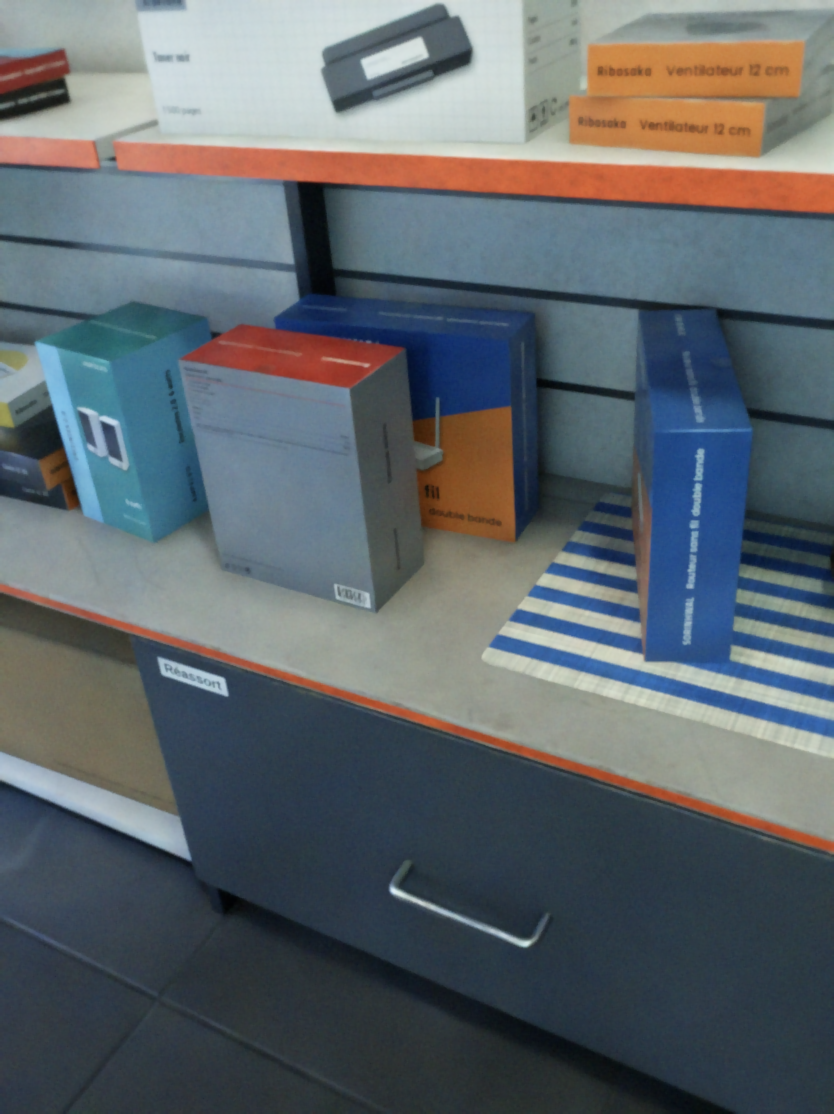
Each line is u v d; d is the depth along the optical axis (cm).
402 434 89.6
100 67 112.8
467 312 95.7
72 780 125.6
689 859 75.7
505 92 68.6
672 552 78.2
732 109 61.6
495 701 81.7
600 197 65.5
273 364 86.3
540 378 105.9
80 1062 105.4
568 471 109.8
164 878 124.1
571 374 103.9
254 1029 106.9
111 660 109.2
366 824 92.9
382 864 94.8
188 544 104.7
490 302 104.3
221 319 122.5
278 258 114.1
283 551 94.4
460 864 89.2
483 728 79.4
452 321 94.1
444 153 69.4
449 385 94.3
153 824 118.6
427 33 68.9
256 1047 105.3
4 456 109.8
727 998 81.3
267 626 92.2
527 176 67.1
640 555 88.3
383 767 87.6
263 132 78.2
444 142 72.0
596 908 83.5
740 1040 83.1
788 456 97.3
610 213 93.9
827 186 58.9
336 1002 108.7
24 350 124.9
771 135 62.5
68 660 112.9
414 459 92.4
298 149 74.3
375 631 90.4
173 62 78.6
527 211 97.6
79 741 120.5
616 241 94.9
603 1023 90.7
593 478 108.8
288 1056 104.2
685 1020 85.1
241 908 119.6
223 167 78.1
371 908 99.4
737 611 88.6
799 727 76.6
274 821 100.0
